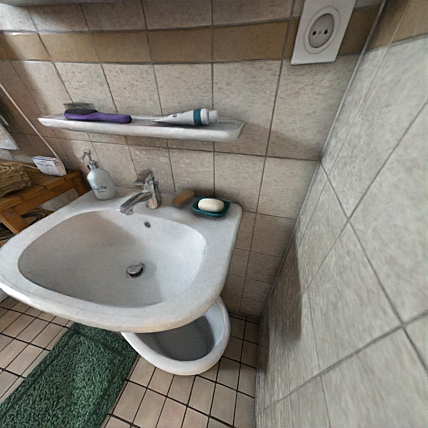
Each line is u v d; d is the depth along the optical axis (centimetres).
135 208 59.2
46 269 49.6
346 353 23.2
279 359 53.9
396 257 17.9
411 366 15.2
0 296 122.0
